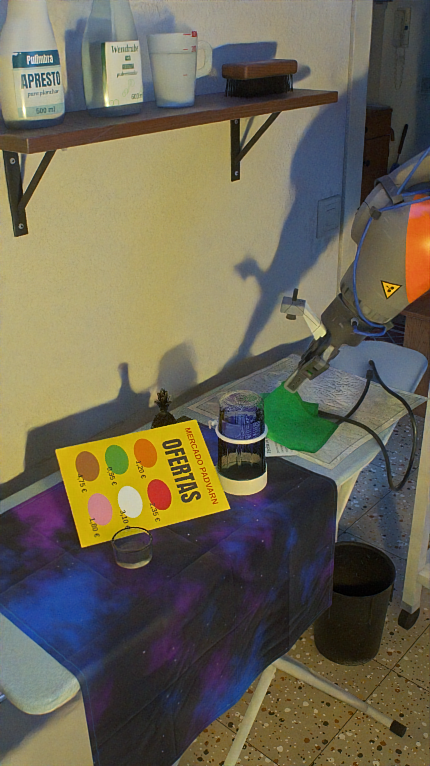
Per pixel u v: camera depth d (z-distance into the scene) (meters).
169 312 1.308
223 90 1.249
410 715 1.748
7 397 1.096
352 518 2.436
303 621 1.132
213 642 0.947
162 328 1.307
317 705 1.780
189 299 1.338
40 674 0.778
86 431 1.239
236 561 0.941
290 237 1.517
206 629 0.926
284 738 1.700
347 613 1.793
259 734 1.711
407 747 1.671
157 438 1.071
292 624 1.100
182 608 0.874
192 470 1.053
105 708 0.815
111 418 1.275
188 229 1.284
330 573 1.158
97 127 0.881
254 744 1.687
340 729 1.718
